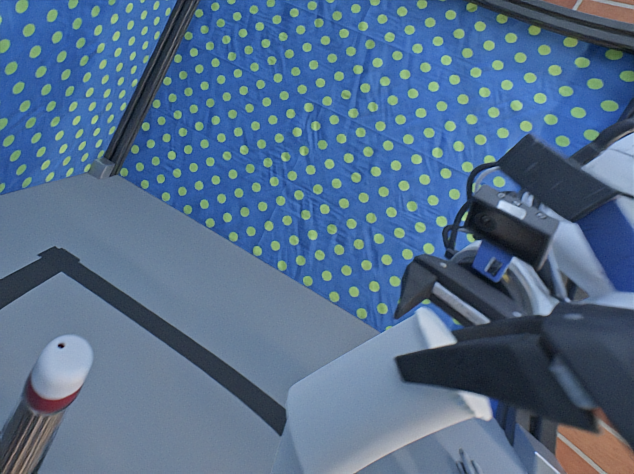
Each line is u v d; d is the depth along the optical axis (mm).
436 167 889
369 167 918
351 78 944
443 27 911
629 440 222
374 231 904
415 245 884
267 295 814
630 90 832
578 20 829
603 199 253
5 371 456
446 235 532
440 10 916
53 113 770
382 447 303
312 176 944
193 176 1006
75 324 536
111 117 973
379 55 935
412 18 927
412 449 640
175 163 1019
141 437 452
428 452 656
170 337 586
